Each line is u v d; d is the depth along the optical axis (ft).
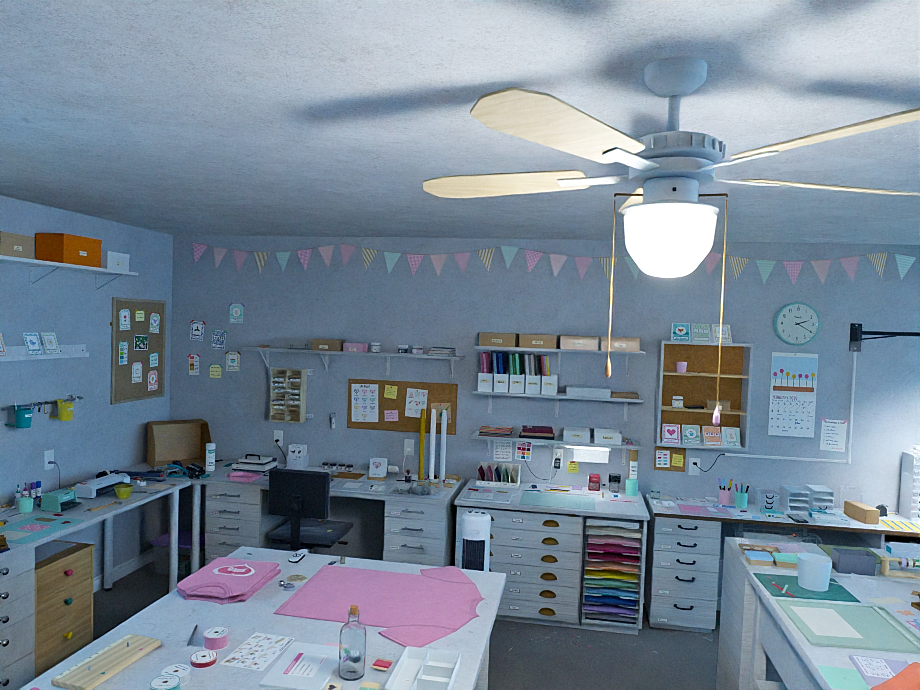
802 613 7.166
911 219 10.811
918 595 7.498
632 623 13.086
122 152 8.229
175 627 7.189
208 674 6.263
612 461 14.823
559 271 14.921
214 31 4.647
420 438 15.061
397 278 15.591
